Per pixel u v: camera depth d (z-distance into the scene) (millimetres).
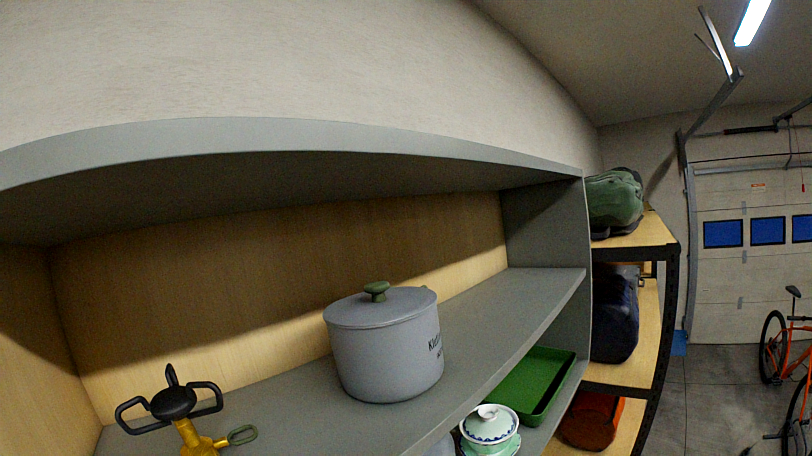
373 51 472
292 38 358
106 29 154
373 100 468
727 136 1489
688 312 2044
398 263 465
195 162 98
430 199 527
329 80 407
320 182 216
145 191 111
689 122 1823
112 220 143
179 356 234
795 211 861
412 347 237
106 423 148
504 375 273
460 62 680
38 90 97
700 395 1307
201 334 256
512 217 696
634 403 864
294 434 197
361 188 296
